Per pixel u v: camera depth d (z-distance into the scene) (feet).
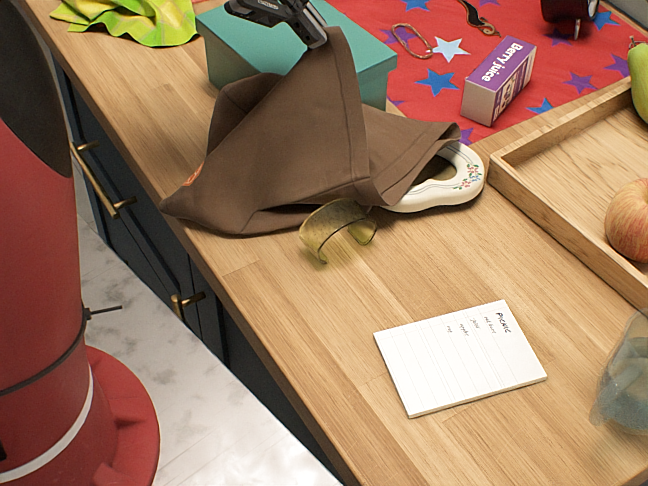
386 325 2.675
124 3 3.685
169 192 3.051
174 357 2.463
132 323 2.540
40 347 1.751
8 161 1.577
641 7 8.861
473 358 2.571
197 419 2.331
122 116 3.319
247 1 2.512
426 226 2.948
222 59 3.257
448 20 3.741
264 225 2.906
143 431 2.269
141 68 3.515
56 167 1.668
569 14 3.567
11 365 1.719
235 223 2.899
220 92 3.151
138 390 2.352
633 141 3.208
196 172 2.878
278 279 2.794
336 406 2.486
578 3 3.492
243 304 2.727
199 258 2.909
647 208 2.683
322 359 2.592
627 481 2.340
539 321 2.685
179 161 3.155
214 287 2.887
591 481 2.330
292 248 2.881
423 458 2.378
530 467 2.358
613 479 2.333
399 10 3.788
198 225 2.948
